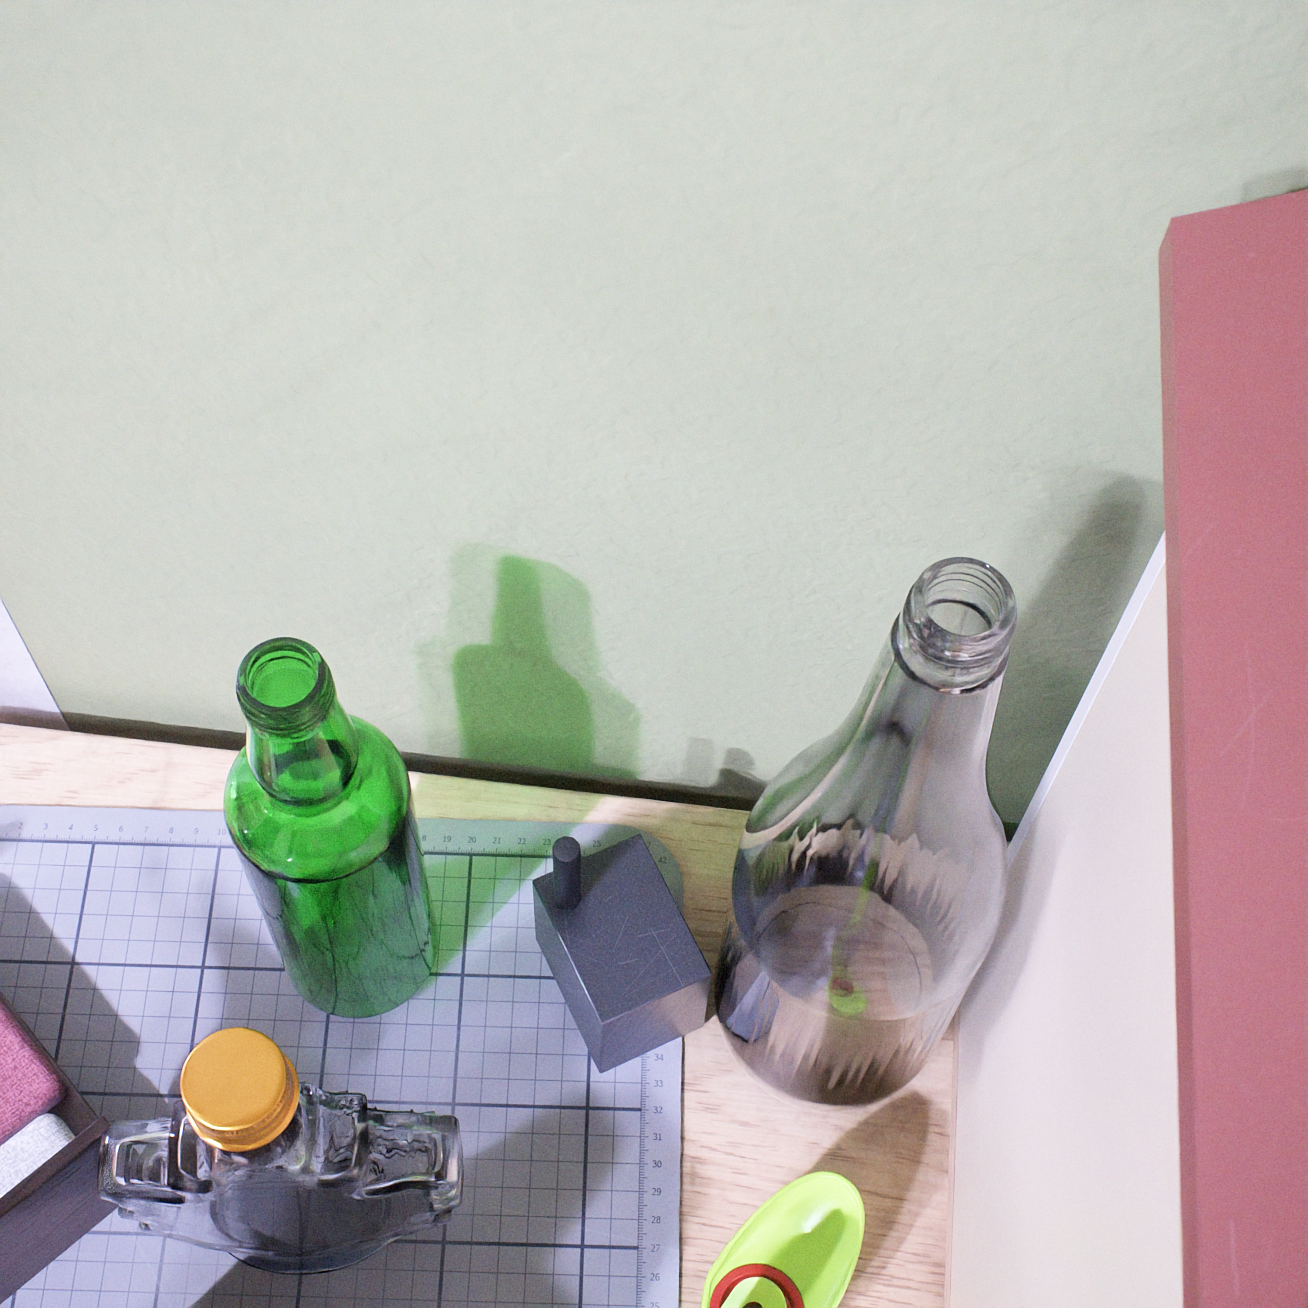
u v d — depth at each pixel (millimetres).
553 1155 701
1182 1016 319
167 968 732
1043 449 567
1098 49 433
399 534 651
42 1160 660
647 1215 691
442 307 542
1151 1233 416
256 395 590
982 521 604
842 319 526
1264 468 358
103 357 582
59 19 462
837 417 565
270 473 628
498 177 493
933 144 465
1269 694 335
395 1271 679
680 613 676
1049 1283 512
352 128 483
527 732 773
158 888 748
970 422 560
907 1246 691
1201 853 326
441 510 635
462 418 588
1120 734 502
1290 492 353
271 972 732
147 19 459
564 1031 724
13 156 507
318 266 532
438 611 695
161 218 522
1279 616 342
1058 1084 529
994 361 534
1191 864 326
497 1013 727
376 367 570
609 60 453
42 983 728
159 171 506
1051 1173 525
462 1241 685
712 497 610
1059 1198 512
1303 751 327
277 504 644
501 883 753
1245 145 453
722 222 498
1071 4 423
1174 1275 395
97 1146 634
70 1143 629
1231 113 445
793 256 506
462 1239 685
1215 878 323
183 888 748
